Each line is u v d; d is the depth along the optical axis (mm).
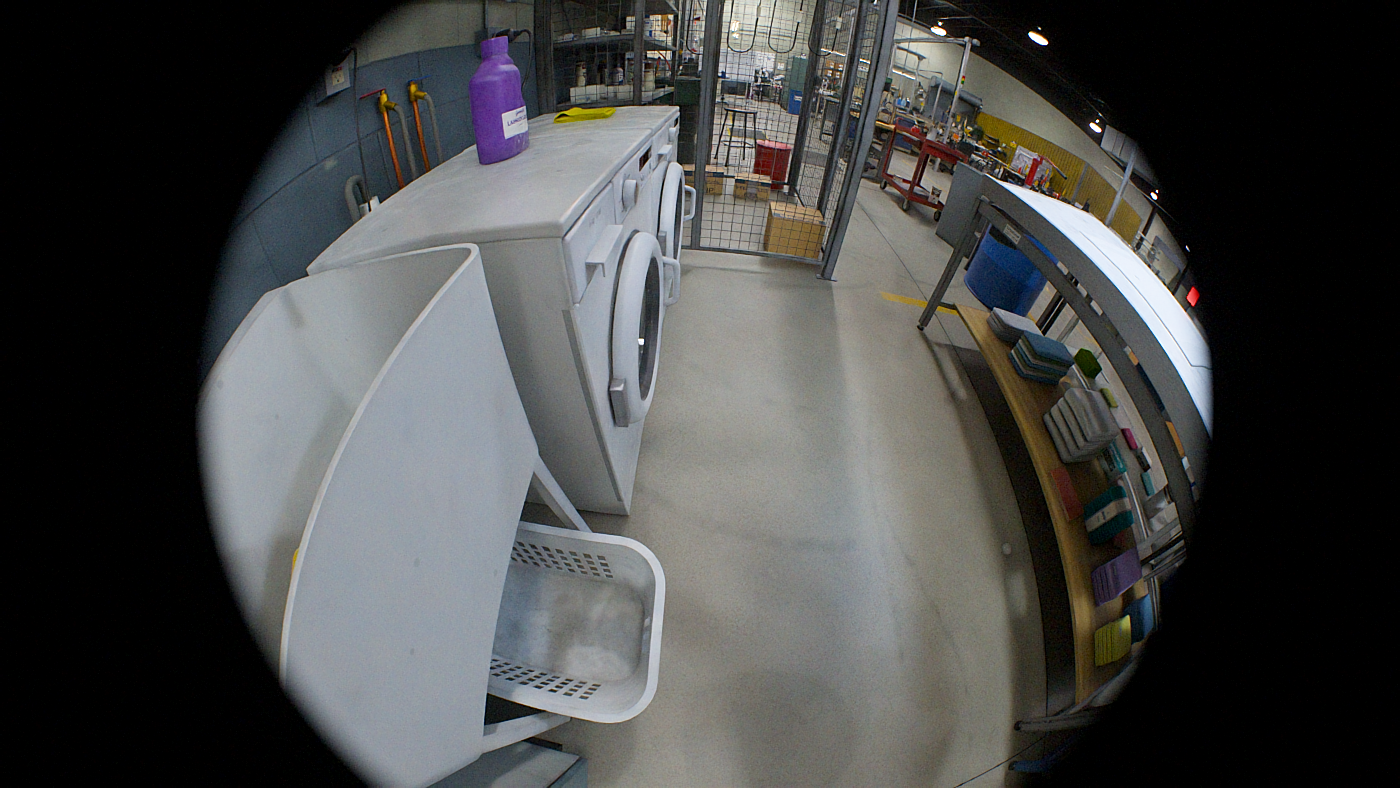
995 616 814
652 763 592
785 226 1802
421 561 234
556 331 473
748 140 4226
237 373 209
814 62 1765
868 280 1929
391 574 190
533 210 368
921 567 944
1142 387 437
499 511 401
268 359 278
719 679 751
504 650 730
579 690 608
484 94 423
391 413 201
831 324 1625
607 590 876
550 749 518
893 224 2630
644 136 656
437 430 265
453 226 353
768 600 890
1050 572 882
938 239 2612
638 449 1120
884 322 1683
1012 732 525
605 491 877
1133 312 445
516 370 539
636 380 700
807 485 1114
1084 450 872
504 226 346
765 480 1118
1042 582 862
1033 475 1160
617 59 1809
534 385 567
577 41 959
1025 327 1321
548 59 975
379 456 189
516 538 741
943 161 5862
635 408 750
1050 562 908
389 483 200
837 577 932
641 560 715
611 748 608
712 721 678
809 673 761
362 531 165
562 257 383
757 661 784
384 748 107
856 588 911
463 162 601
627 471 934
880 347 1557
